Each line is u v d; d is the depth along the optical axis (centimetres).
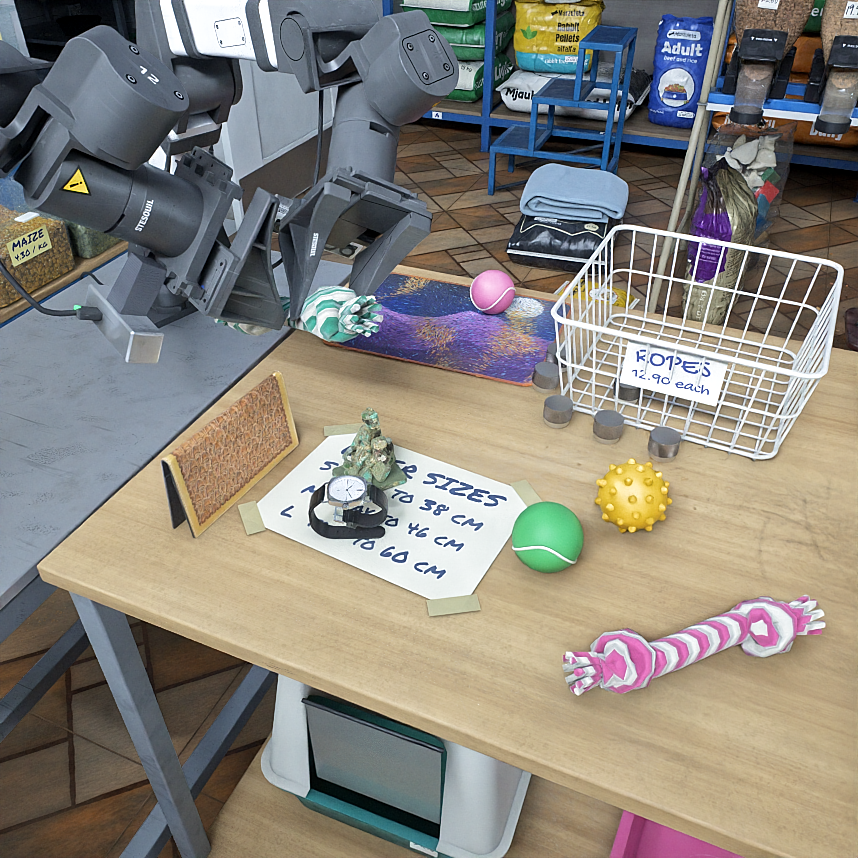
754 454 82.7
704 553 73.1
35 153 49.9
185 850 107.0
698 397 80.4
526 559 68.8
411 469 82.6
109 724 145.5
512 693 61.4
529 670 63.1
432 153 397.3
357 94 64.7
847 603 68.4
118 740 143.0
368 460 79.0
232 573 71.4
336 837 112.5
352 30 64.5
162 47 77.8
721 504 78.4
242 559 72.8
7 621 73.4
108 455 87.3
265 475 82.2
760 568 71.6
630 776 56.1
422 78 59.2
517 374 96.5
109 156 49.2
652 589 69.7
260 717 146.5
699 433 87.5
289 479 81.4
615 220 292.9
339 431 87.7
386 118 63.1
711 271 244.4
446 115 396.0
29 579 74.5
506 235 317.7
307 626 66.7
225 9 70.9
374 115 64.3
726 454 84.6
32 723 145.8
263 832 113.1
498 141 343.8
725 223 234.2
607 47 300.0
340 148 63.9
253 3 66.4
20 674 154.2
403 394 93.7
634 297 269.5
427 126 432.9
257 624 66.9
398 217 63.3
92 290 61.1
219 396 96.9
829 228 321.9
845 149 342.0
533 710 60.3
